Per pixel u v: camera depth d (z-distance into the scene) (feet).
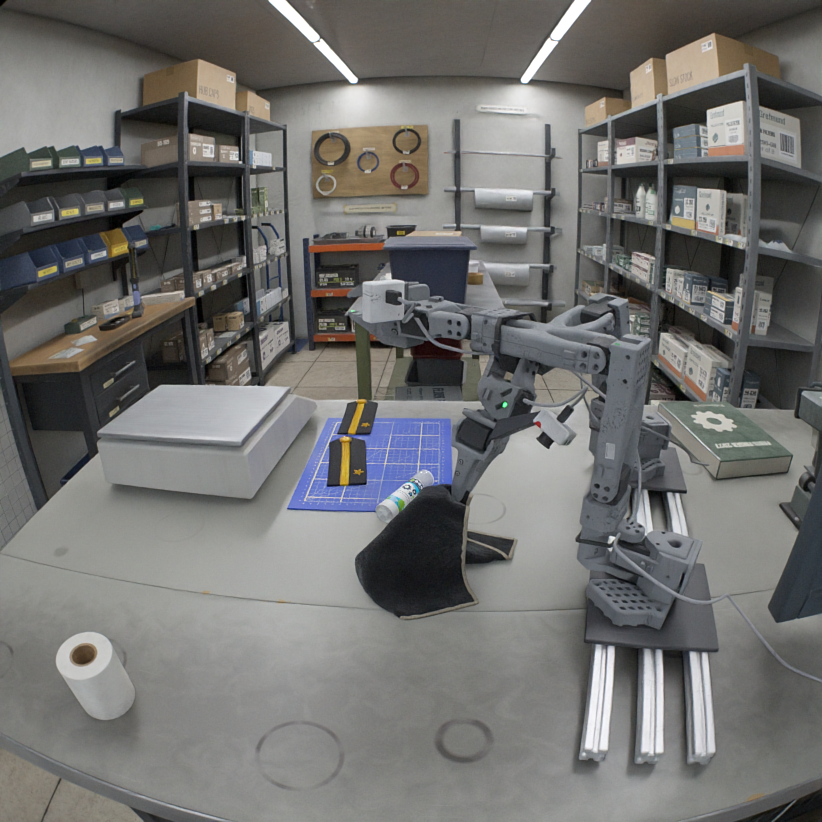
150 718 1.257
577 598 1.794
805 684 1.251
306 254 14.340
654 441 2.359
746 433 2.732
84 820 2.960
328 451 2.830
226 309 13.289
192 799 1.030
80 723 1.173
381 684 1.469
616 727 1.270
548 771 1.161
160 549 2.025
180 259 10.677
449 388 8.260
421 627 1.694
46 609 1.600
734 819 0.969
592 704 1.275
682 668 1.437
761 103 5.640
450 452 2.813
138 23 5.973
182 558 1.982
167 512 2.280
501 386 1.813
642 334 10.193
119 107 7.131
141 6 5.297
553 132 13.843
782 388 7.074
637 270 10.189
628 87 12.506
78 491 2.407
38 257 5.419
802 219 5.969
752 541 2.002
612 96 13.158
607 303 2.040
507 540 2.115
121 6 5.027
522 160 14.288
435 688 1.455
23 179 4.593
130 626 1.601
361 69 12.264
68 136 5.963
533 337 1.509
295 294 16.310
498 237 14.828
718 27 6.105
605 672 1.381
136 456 2.330
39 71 4.705
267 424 2.508
